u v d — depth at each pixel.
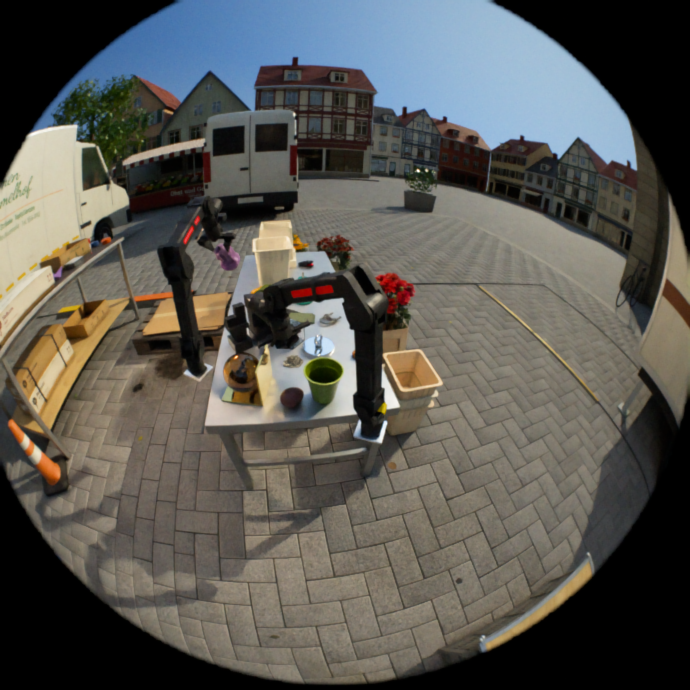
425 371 1.253
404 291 1.418
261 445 1.232
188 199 9.066
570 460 1.027
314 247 3.821
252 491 1.016
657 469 0.532
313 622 0.527
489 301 2.669
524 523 0.799
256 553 0.772
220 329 1.790
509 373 1.708
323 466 1.157
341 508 0.979
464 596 0.566
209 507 0.914
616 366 1.699
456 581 0.639
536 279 3.502
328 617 0.551
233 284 2.730
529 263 4.212
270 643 0.410
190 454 1.128
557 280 3.630
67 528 0.503
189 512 0.871
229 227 4.973
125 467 0.969
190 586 0.572
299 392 0.799
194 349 0.837
